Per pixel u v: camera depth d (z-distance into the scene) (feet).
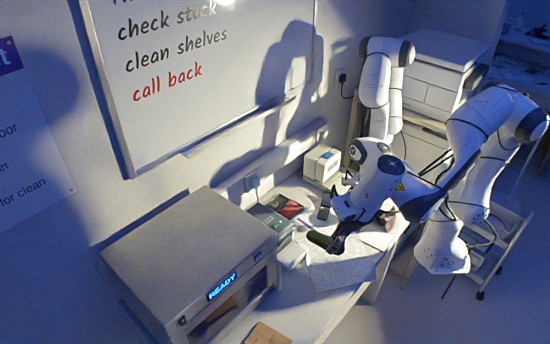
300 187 5.439
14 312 2.844
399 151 5.965
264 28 3.779
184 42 3.081
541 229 8.513
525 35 11.056
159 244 3.281
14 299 2.800
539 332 6.300
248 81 3.958
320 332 3.593
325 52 4.970
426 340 6.345
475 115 2.689
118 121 2.895
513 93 2.861
